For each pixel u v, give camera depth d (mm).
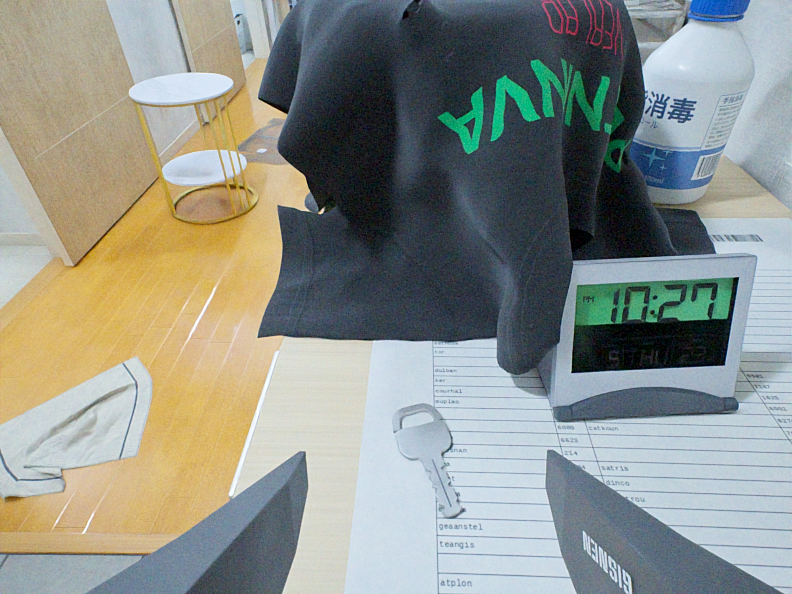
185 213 2339
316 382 257
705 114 348
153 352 1627
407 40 223
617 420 236
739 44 337
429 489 210
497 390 251
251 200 2432
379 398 248
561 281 215
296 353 273
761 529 196
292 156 256
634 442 226
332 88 241
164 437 1371
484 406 243
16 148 1717
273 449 226
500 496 207
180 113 2956
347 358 270
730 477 213
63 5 1941
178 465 1303
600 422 235
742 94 346
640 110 275
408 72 231
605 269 217
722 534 194
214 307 1800
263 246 2111
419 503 205
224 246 2114
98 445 1351
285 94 288
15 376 1556
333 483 213
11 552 1140
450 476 214
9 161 1728
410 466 218
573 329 225
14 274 1975
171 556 79
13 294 1876
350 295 301
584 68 240
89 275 1964
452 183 244
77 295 1866
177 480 1269
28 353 1633
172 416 1425
